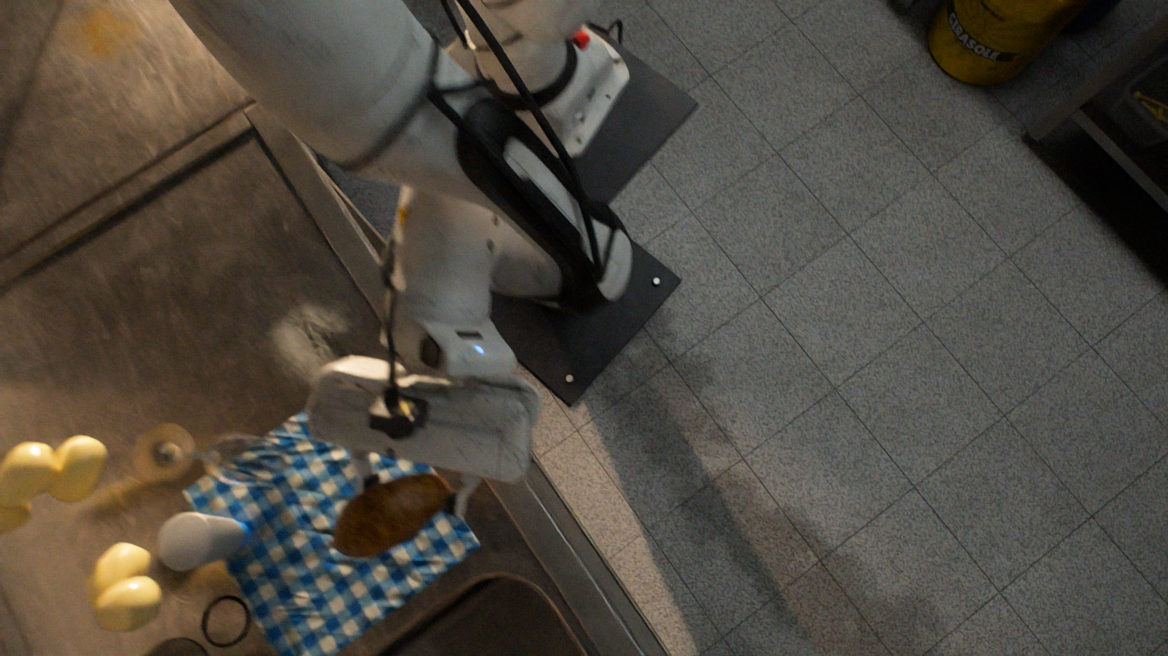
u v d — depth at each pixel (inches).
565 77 32.69
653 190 73.74
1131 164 64.61
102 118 39.11
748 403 68.09
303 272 36.70
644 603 64.09
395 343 21.85
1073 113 66.63
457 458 23.07
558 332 69.95
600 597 32.23
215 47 14.21
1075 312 69.08
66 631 32.85
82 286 36.94
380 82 15.65
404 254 21.57
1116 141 64.85
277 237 37.22
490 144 17.62
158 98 39.29
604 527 65.81
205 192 37.99
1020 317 69.15
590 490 66.66
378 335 35.75
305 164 38.01
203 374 35.58
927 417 67.17
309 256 36.90
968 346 68.65
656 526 65.66
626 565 64.93
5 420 35.36
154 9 40.70
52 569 33.54
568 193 20.79
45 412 35.39
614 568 64.91
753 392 68.33
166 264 37.07
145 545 33.66
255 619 32.65
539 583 32.62
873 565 64.17
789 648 62.76
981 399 67.39
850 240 71.67
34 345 36.26
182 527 29.51
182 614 32.85
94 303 36.69
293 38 13.94
